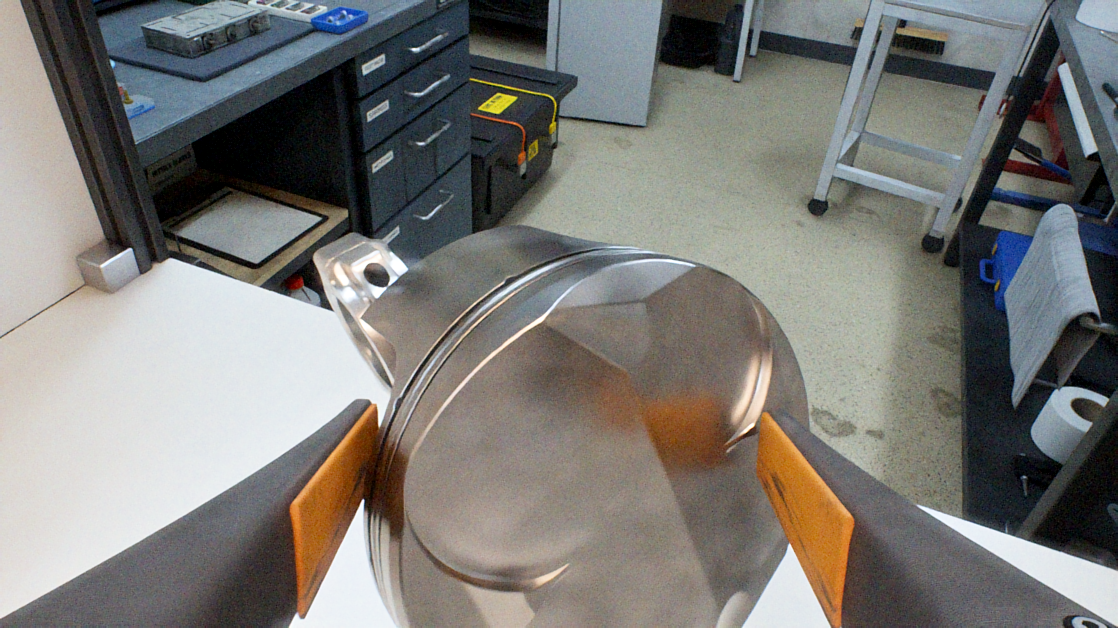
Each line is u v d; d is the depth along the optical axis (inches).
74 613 2.88
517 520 4.89
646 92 128.16
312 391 27.85
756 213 111.63
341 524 4.71
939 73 157.28
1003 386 73.94
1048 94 141.52
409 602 4.68
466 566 4.91
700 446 5.43
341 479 4.68
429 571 4.70
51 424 25.93
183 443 25.61
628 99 129.46
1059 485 45.96
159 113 45.67
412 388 4.85
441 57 72.57
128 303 31.18
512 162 99.83
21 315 29.72
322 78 60.32
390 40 63.96
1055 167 106.36
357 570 22.26
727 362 5.51
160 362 28.59
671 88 147.45
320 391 27.88
